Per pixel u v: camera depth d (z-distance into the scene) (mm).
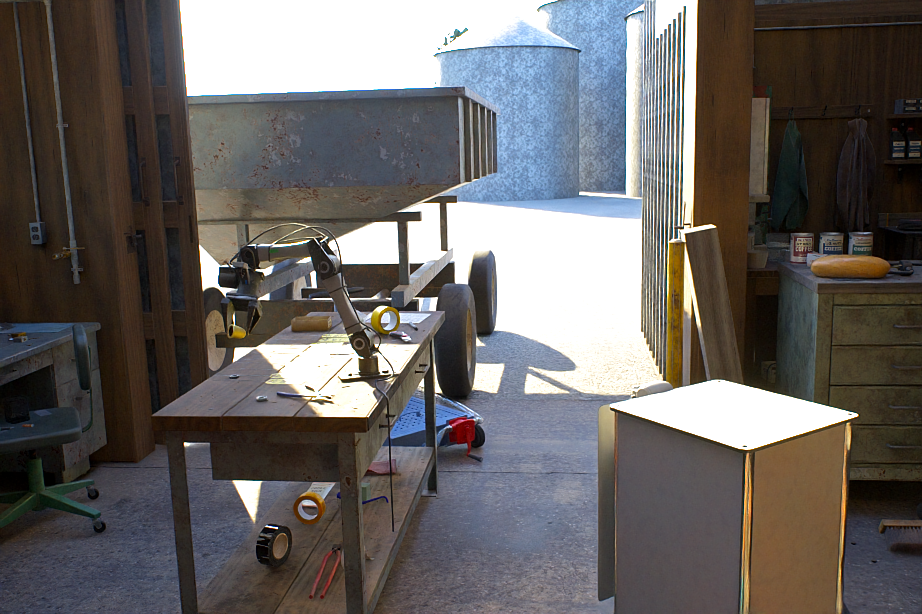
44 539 3683
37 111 4299
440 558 3418
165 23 4452
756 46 6618
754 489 2019
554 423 5062
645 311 6980
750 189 4336
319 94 5011
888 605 2987
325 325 3598
